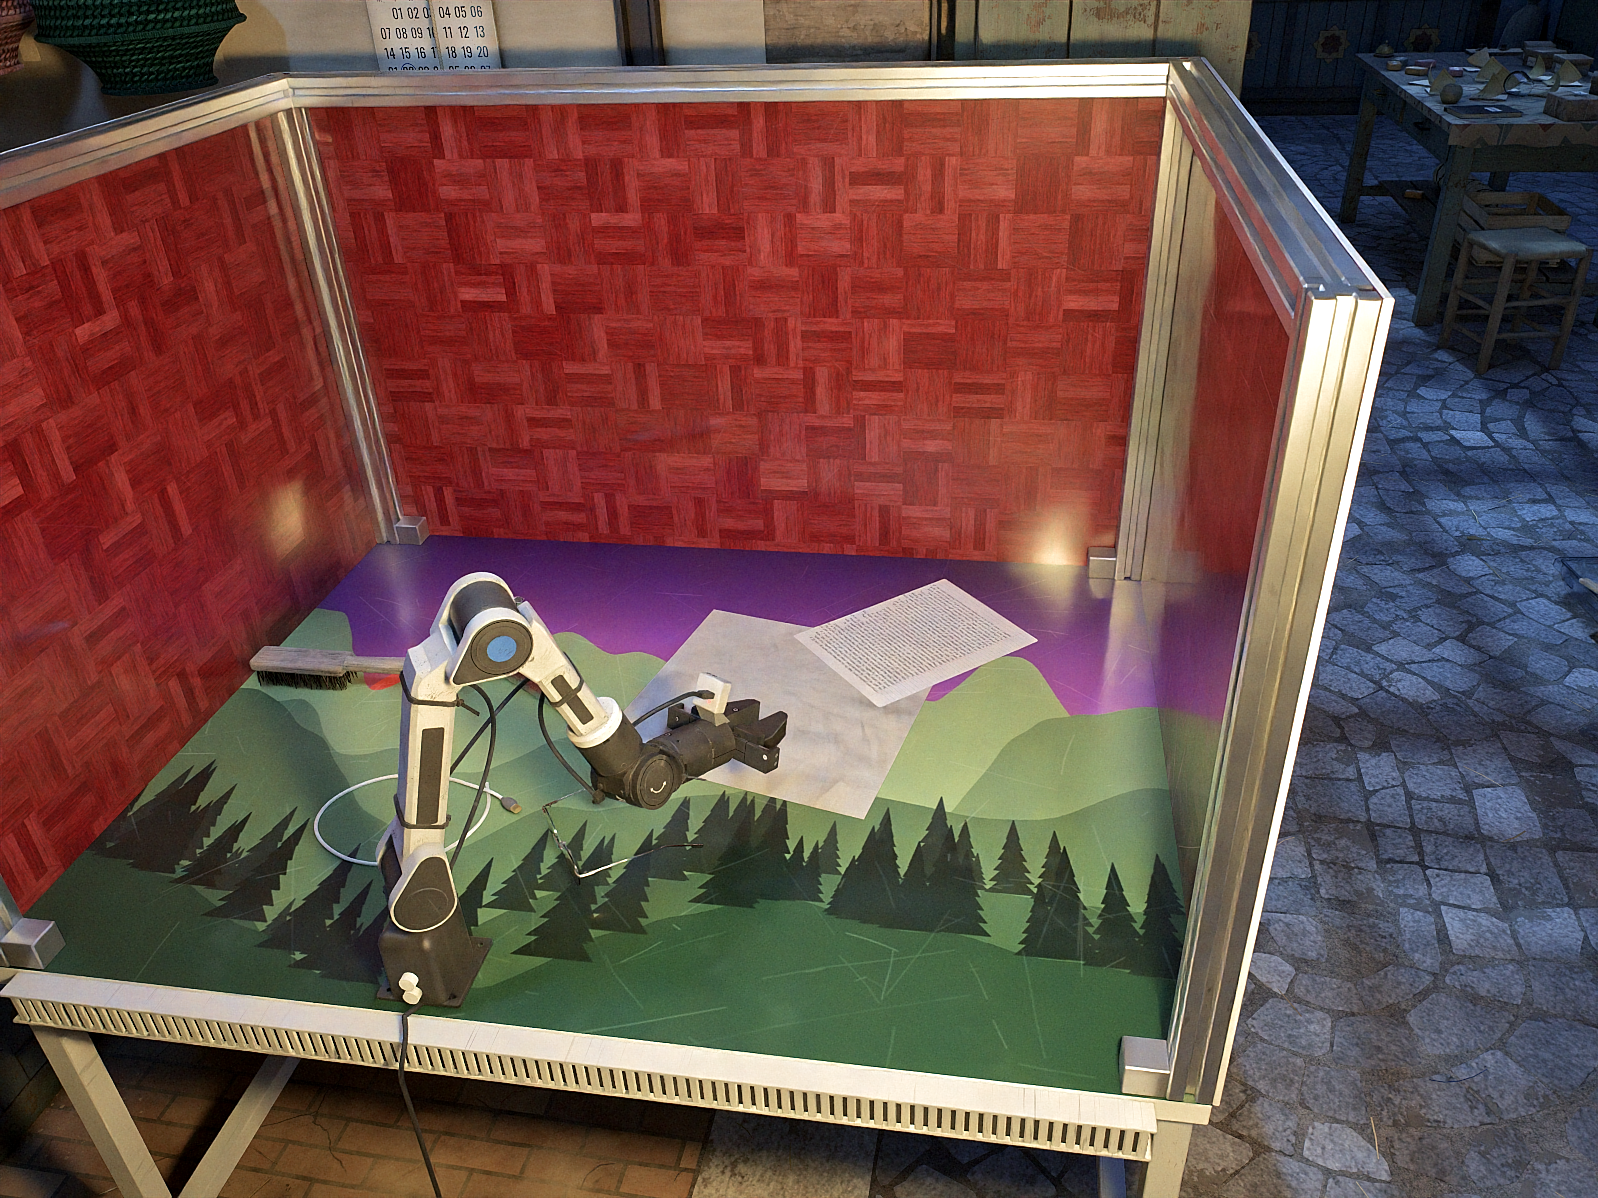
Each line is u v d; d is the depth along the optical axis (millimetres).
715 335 1816
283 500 1795
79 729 1418
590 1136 1905
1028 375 1769
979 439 1833
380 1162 1881
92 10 1658
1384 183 6059
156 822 1474
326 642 1807
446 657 1081
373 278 1859
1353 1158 1826
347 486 1967
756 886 1344
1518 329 4633
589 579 1937
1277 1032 2023
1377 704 2773
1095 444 1807
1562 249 4216
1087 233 1652
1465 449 3897
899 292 1737
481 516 2053
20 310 1302
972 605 1826
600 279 1800
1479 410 4151
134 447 1483
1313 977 2117
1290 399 755
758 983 1228
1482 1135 1849
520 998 1223
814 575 1921
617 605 1866
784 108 1632
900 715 1599
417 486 2042
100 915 1344
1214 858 943
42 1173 1887
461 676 1070
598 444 1944
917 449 1858
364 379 1936
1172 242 1602
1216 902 966
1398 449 3913
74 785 1415
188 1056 2064
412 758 1111
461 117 1709
